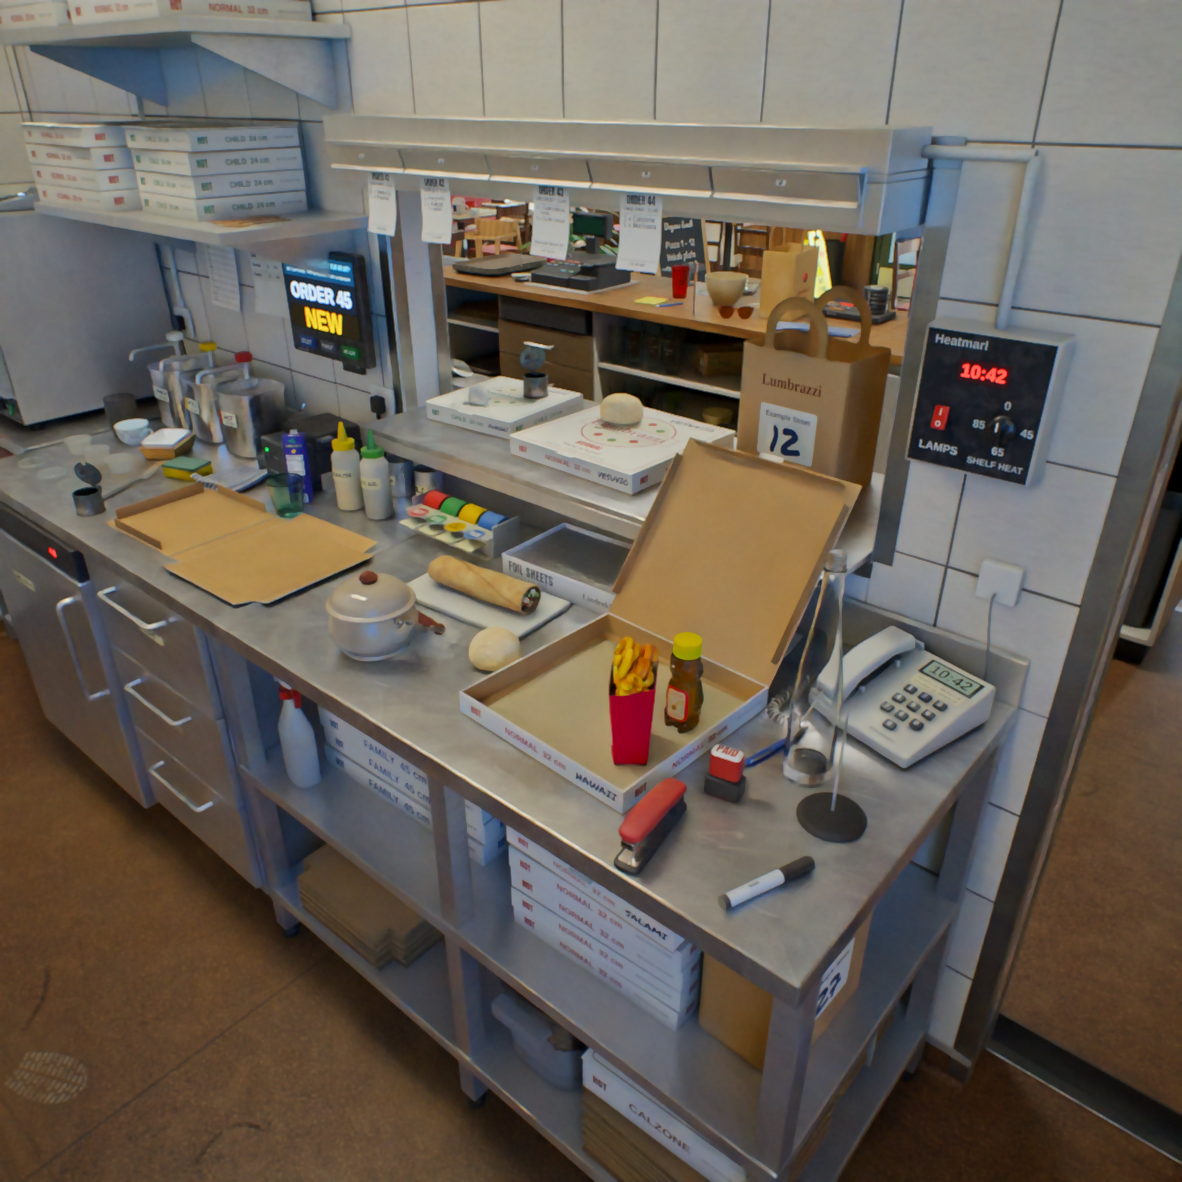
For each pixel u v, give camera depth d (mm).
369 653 1532
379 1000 2022
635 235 1446
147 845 2438
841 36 1276
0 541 2348
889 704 1371
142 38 1870
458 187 1657
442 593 1743
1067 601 1358
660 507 1620
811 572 1406
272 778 1908
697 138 1324
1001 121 1187
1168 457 1291
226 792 1997
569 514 1786
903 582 1520
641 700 1243
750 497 1526
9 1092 1839
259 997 2030
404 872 1678
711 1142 1355
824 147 1211
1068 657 1384
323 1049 1919
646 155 1379
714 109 1435
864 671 1396
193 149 1886
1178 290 1128
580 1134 1601
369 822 1793
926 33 1206
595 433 1945
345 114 1852
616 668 1261
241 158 1972
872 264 8733
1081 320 1210
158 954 2131
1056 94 1138
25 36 2016
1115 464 1247
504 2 1616
